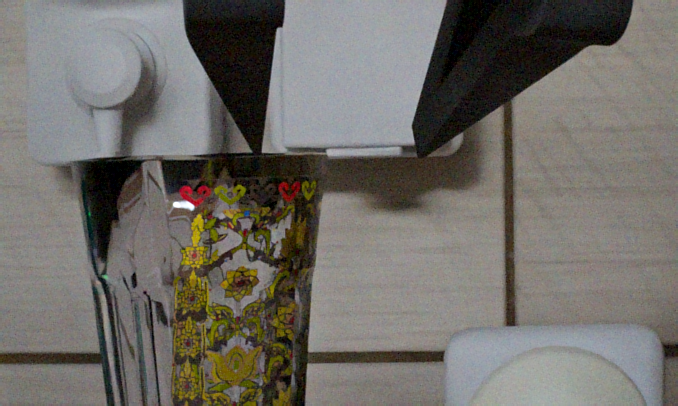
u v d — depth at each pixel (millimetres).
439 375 715
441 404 716
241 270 445
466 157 709
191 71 677
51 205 725
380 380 717
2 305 729
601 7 311
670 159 703
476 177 709
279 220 450
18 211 726
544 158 707
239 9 296
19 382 730
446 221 712
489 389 414
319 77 664
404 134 663
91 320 726
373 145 665
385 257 715
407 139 663
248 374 453
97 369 727
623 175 705
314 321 719
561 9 309
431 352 717
